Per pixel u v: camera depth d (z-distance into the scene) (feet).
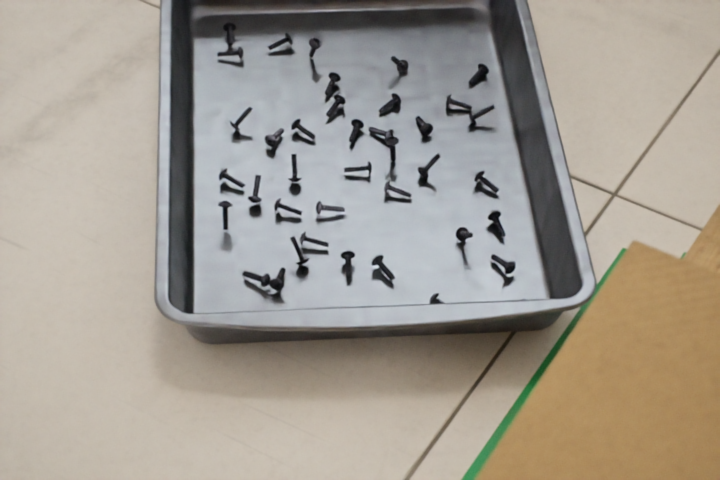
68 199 3.893
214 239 3.802
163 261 3.523
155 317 3.625
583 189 3.961
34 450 3.353
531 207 3.897
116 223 3.838
